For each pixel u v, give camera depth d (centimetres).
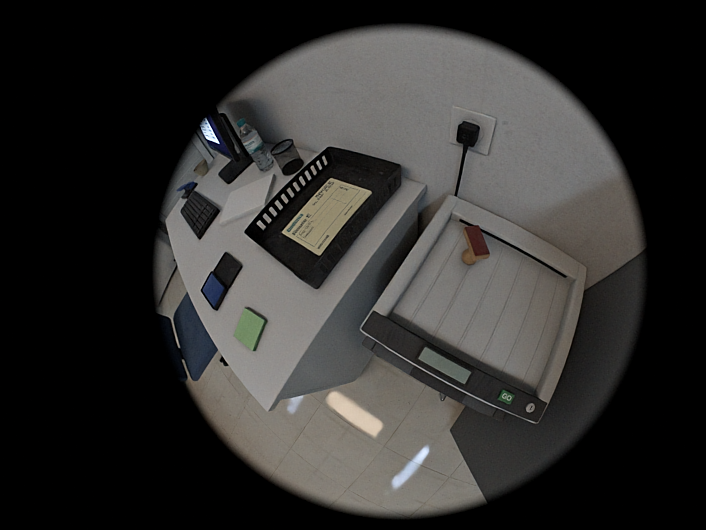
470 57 19.8
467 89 25.6
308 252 45.8
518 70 17.8
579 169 24.9
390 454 82.1
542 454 24.9
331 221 48.6
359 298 52.3
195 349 63.4
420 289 39.3
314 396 96.7
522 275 38.7
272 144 71.7
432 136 38.5
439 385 42.9
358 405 94.3
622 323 24.7
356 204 50.1
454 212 43.1
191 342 64.6
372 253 44.8
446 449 81.3
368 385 98.5
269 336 38.8
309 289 42.6
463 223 44.1
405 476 75.7
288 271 44.7
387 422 89.9
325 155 54.1
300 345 37.8
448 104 30.1
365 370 101.7
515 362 32.3
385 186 45.4
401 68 26.9
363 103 38.3
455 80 25.0
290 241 47.6
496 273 39.4
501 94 23.2
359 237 46.7
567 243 39.4
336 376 65.7
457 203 44.0
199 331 67.6
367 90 34.5
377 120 41.4
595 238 32.6
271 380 35.0
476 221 41.8
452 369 30.2
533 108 22.0
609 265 34.0
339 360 60.8
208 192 65.4
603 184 23.2
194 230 54.4
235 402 93.4
